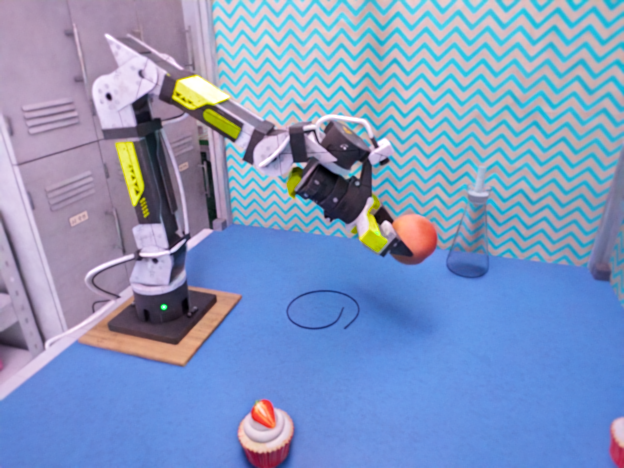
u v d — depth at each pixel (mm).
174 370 700
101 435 589
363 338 766
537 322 801
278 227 1191
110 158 1483
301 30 963
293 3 945
